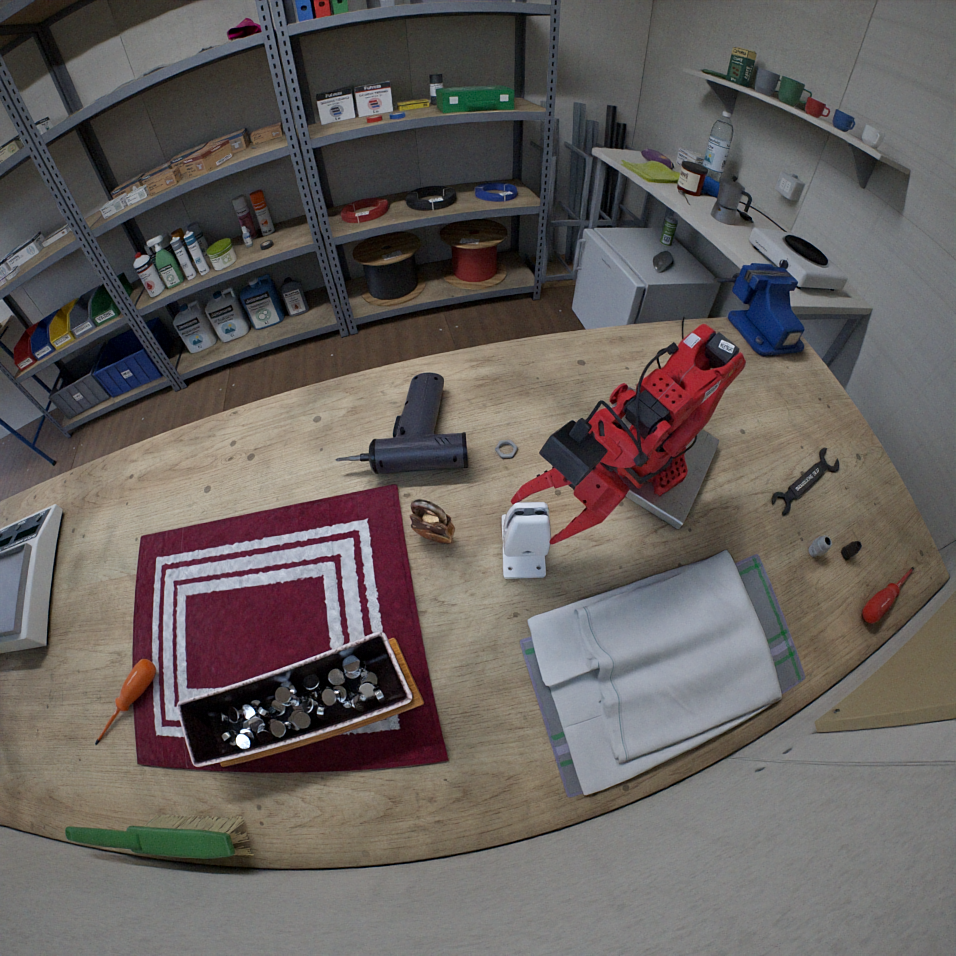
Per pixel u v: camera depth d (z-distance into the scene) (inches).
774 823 7.31
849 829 5.02
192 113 42.22
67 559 20.09
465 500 22.08
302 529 21.19
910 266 26.58
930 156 18.02
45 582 18.19
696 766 14.86
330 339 80.38
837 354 42.06
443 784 15.21
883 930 2.07
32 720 14.19
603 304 68.51
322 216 57.09
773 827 7.14
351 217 62.74
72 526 21.38
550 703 16.96
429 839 13.83
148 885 8.70
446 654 18.24
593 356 27.17
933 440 29.89
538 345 27.69
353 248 78.81
